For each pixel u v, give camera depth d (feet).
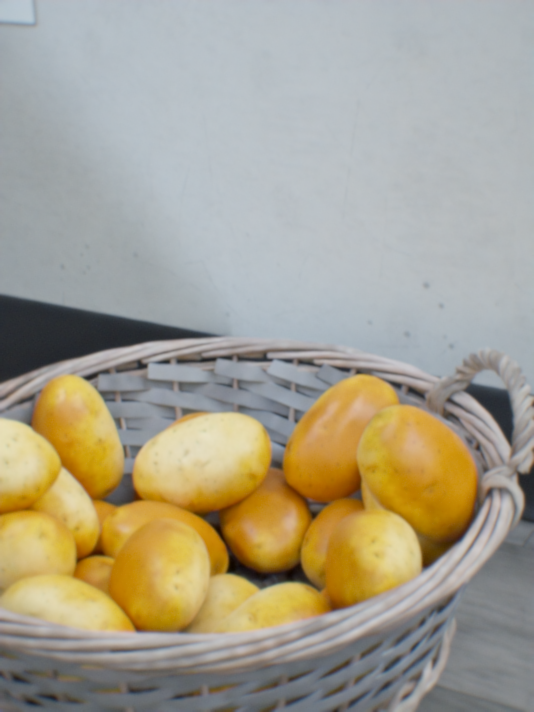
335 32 3.525
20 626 2.615
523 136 3.395
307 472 3.356
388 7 3.433
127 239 4.085
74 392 3.372
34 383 3.528
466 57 3.387
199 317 4.069
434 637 2.925
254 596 2.807
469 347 3.686
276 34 3.605
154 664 2.550
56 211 4.170
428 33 3.410
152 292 4.115
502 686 3.159
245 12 3.623
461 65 3.401
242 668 2.588
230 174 3.832
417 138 3.529
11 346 4.451
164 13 3.738
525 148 3.404
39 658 2.680
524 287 3.546
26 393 3.516
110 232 4.104
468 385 3.722
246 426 3.341
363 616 2.606
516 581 3.511
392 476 2.891
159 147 3.909
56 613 2.785
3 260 4.344
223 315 4.025
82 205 4.115
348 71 3.549
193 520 3.263
